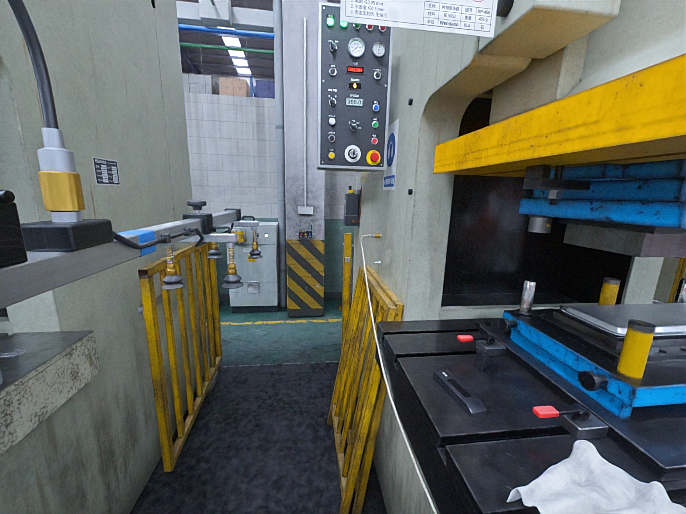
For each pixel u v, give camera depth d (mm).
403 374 834
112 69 1294
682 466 517
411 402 770
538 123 538
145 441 1555
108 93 1268
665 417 633
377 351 1140
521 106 783
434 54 905
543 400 721
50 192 225
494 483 507
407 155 1148
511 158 609
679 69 335
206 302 2432
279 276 3958
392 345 965
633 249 645
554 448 582
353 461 1294
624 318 757
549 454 568
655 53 522
